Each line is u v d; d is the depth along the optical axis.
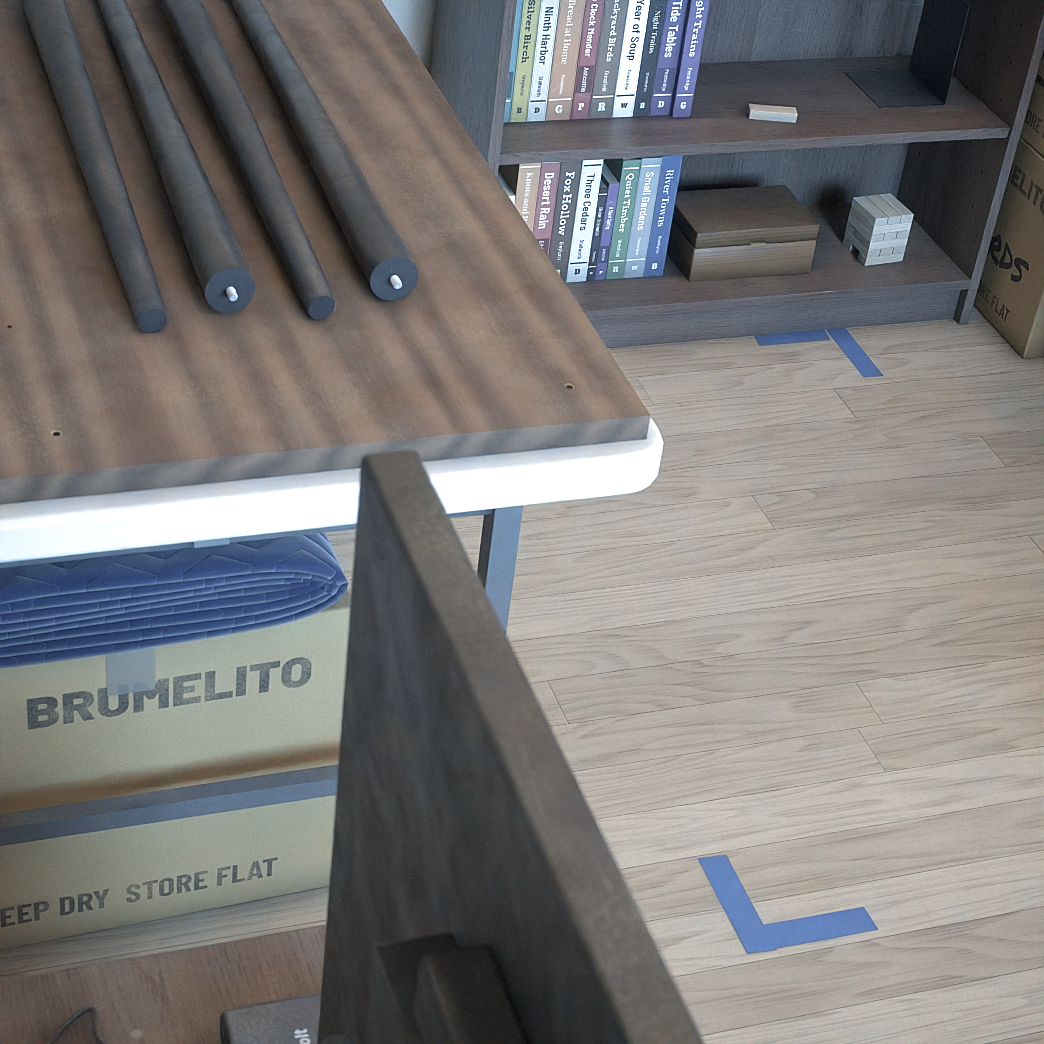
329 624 2.076
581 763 2.523
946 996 2.285
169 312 1.811
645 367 3.275
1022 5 3.213
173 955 1.495
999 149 3.318
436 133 2.149
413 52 2.305
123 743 2.074
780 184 3.549
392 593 0.895
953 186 3.462
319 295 1.811
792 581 2.866
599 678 2.655
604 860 0.737
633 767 2.528
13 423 1.651
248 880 2.261
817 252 3.461
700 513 2.972
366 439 1.687
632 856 2.406
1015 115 3.264
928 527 3.006
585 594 2.792
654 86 3.141
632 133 3.113
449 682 0.824
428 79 2.253
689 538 2.920
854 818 2.498
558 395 1.771
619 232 3.262
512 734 0.785
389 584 0.898
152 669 2.028
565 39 3.043
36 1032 1.427
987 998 2.289
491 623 0.837
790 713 2.641
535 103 3.092
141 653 2.011
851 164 3.572
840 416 3.222
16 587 1.904
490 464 1.721
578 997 0.712
